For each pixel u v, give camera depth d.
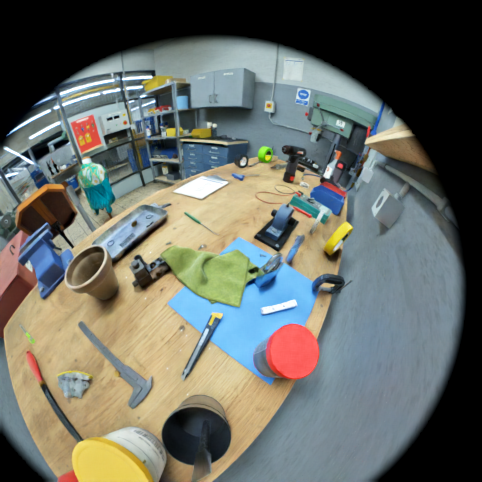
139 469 0.091
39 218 0.471
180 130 1.554
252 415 0.210
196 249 0.396
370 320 0.179
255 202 0.528
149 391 0.230
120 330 0.286
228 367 0.256
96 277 0.238
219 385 0.239
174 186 0.606
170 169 2.413
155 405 0.218
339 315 0.303
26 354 0.227
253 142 1.440
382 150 0.190
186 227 0.443
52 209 0.513
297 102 0.740
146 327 0.292
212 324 0.284
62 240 1.857
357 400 0.111
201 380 0.244
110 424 0.188
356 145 0.594
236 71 0.599
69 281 0.242
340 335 0.251
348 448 0.069
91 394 0.213
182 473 0.149
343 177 1.078
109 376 0.237
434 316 0.056
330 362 0.228
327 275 0.280
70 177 2.523
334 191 0.535
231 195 0.552
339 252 0.407
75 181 2.599
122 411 0.205
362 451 0.052
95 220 2.044
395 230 0.178
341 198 0.519
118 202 2.293
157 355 0.265
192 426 0.197
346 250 0.475
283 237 0.412
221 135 1.501
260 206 0.513
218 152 1.425
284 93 0.721
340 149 0.878
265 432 0.232
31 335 0.257
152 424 0.199
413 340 0.076
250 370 0.249
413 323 0.086
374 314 0.175
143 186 2.572
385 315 0.146
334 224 0.490
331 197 0.489
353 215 0.550
